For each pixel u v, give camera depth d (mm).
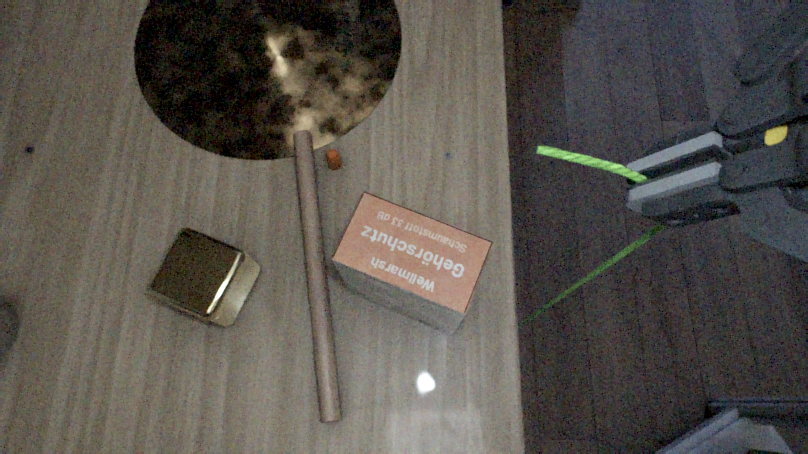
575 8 1609
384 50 499
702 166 182
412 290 320
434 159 468
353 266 325
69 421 404
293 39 481
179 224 452
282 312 427
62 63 503
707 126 190
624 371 1278
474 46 505
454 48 505
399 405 404
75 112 486
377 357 415
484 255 327
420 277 323
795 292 1335
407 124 480
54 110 487
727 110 179
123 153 473
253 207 456
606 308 1326
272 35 476
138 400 408
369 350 417
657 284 1344
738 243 1375
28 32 513
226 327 424
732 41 1566
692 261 1361
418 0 522
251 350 418
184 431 400
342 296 431
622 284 1344
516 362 413
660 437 1233
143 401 407
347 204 456
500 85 491
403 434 398
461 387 408
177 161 470
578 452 1223
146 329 424
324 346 402
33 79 497
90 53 506
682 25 1586
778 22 173
